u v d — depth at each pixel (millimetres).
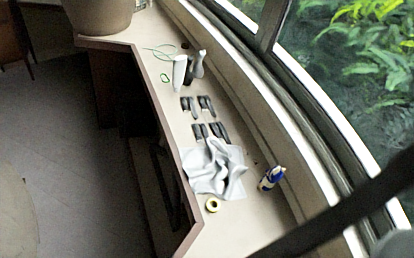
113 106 1553
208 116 735
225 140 683
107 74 1324
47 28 1964
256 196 595
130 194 1457
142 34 1017
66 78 2054
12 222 1182
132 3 925
